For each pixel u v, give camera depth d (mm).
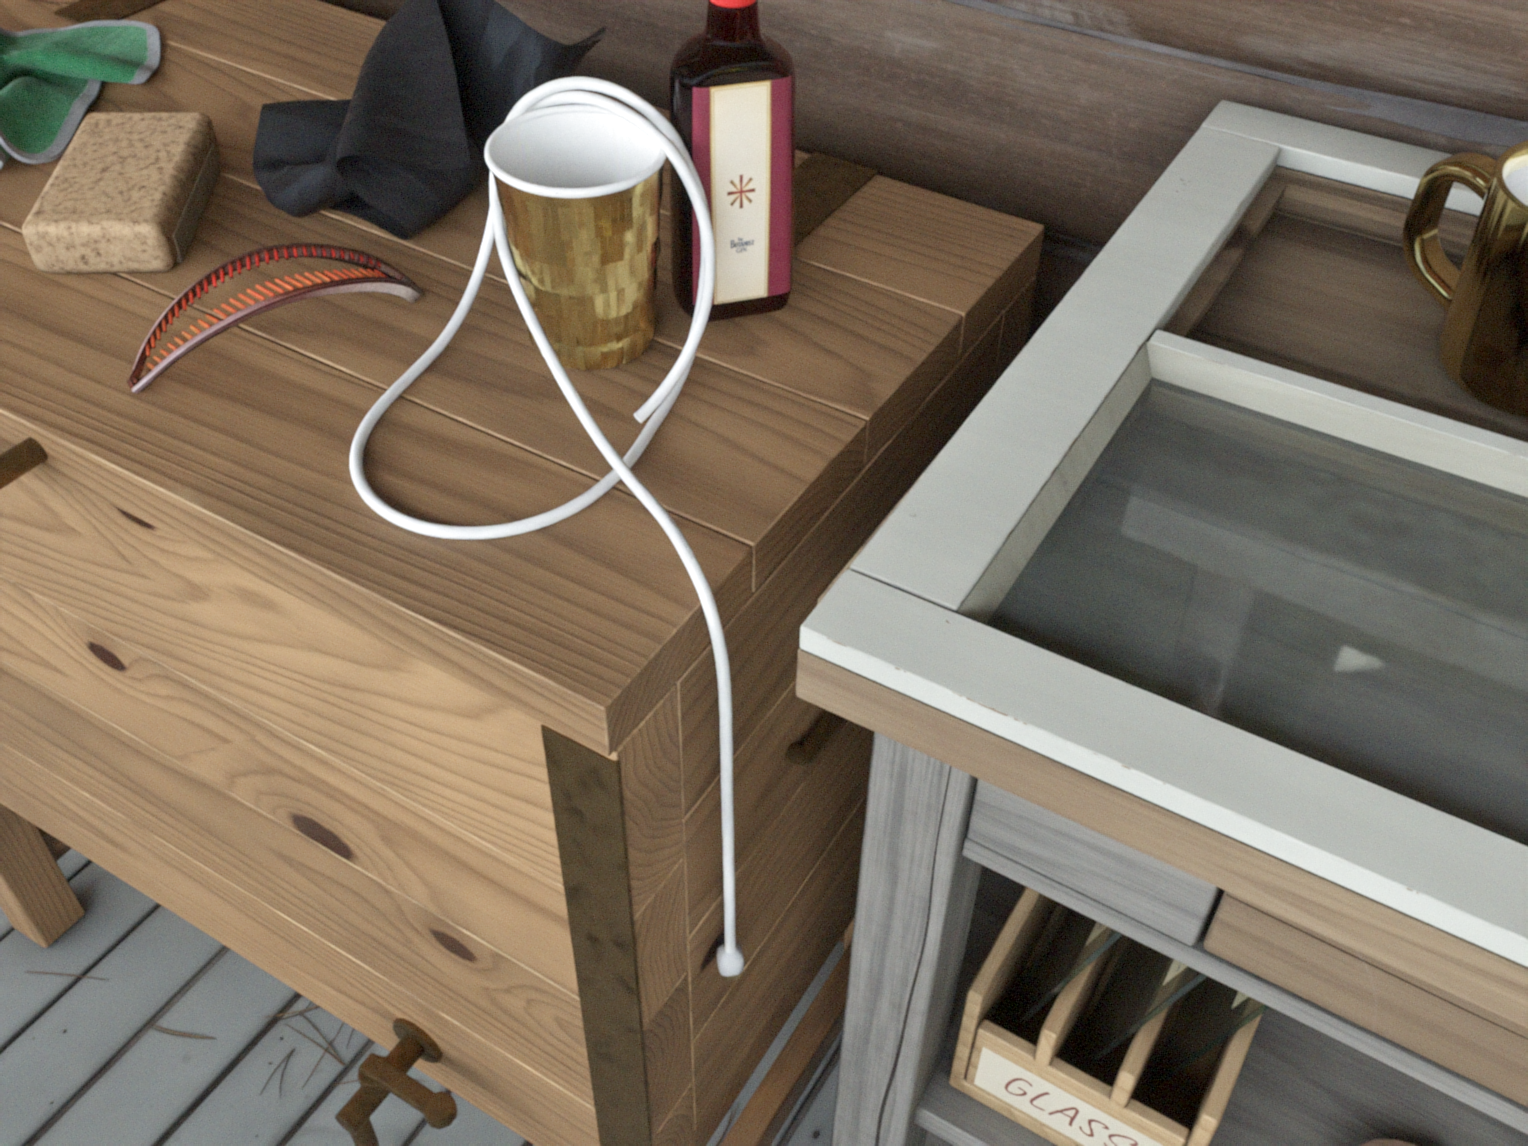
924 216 761
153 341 643
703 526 586
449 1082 883
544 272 619
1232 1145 773
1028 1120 770
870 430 643
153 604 681
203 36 901
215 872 879
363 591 555
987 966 734
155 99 840
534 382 651
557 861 617
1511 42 664
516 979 724
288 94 848
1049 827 571
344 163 718
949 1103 786
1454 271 637
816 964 940
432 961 772
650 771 571
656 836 604
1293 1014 560
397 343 671
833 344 676
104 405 634
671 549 573
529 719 555
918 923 655
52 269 700
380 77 738
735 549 574
